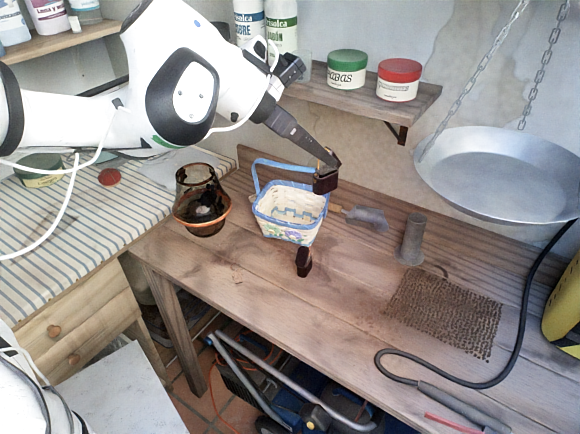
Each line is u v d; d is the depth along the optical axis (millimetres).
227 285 986
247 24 933
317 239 1104
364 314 911
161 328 1527
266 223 1036
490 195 639
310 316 910
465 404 728
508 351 832
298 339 865
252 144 1337
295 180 1258
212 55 487
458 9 775
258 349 1564
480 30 774
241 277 997
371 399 774
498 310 861
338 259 1044
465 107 871
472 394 764
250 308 931
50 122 456
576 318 760
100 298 1136
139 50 445
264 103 572
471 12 766
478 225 1015
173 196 1239
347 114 1055
